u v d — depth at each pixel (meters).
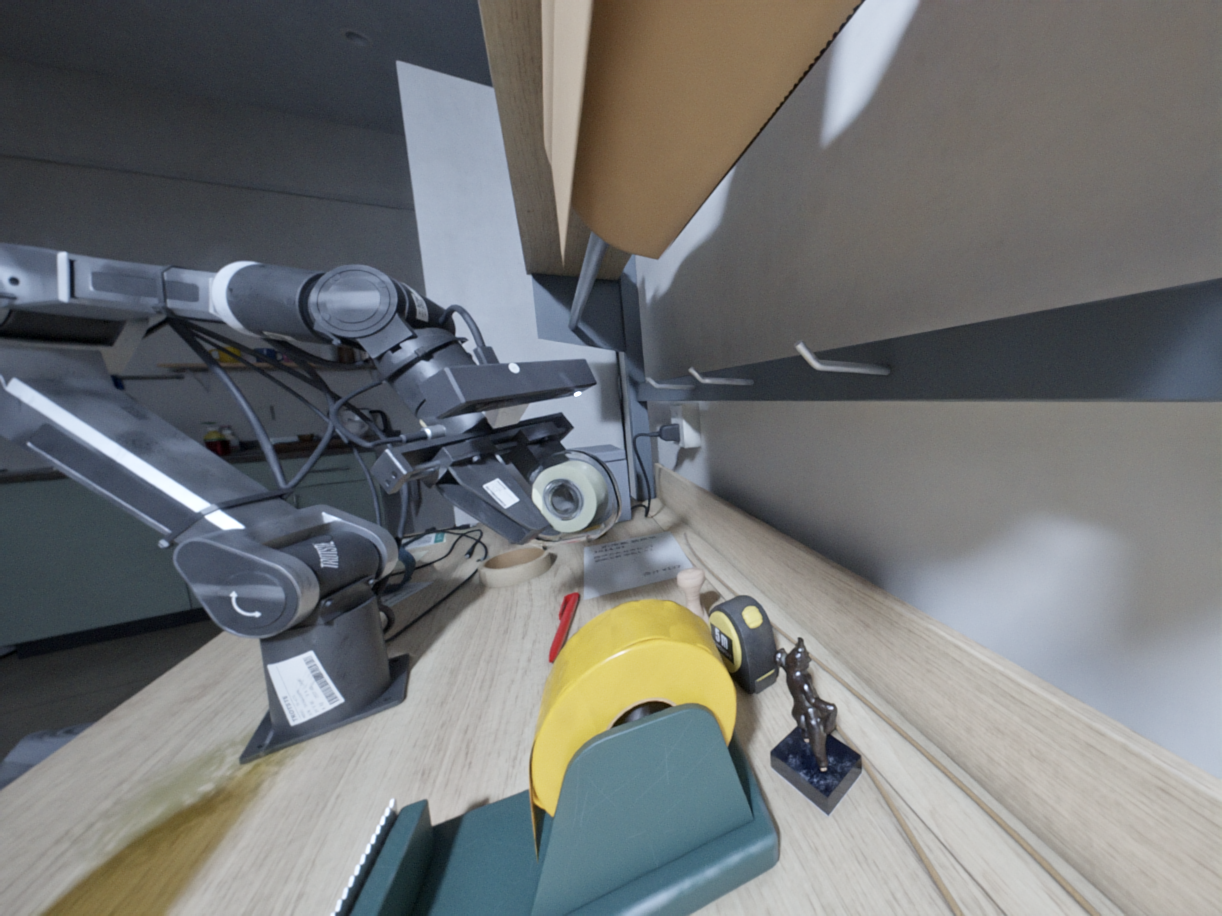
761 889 0.215
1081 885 0.210
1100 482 0.222
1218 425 0.180
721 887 0.210
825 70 0.386
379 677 0.367
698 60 0.132
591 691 0.200
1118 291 0.207
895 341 0.252
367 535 0.382
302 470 0.382
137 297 0.300
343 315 0.306
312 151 2.555
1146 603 0.209
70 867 0.242
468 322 0.296
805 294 0.449
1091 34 0.207
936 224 0.296
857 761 0.271
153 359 2.295
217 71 2.168
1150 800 0.184
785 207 0.468
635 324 0.998
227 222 2.400
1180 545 0.195
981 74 0.258
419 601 0.553
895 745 0.297
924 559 0.335
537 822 0.203
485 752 0.308
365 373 2.732
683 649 0.218
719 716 0.229
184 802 0.279
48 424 0.296
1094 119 0.209
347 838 0.251
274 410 2.535
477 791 0.277
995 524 0.277
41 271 0.287
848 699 0.343
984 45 0.255
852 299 0.383
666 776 0.208
